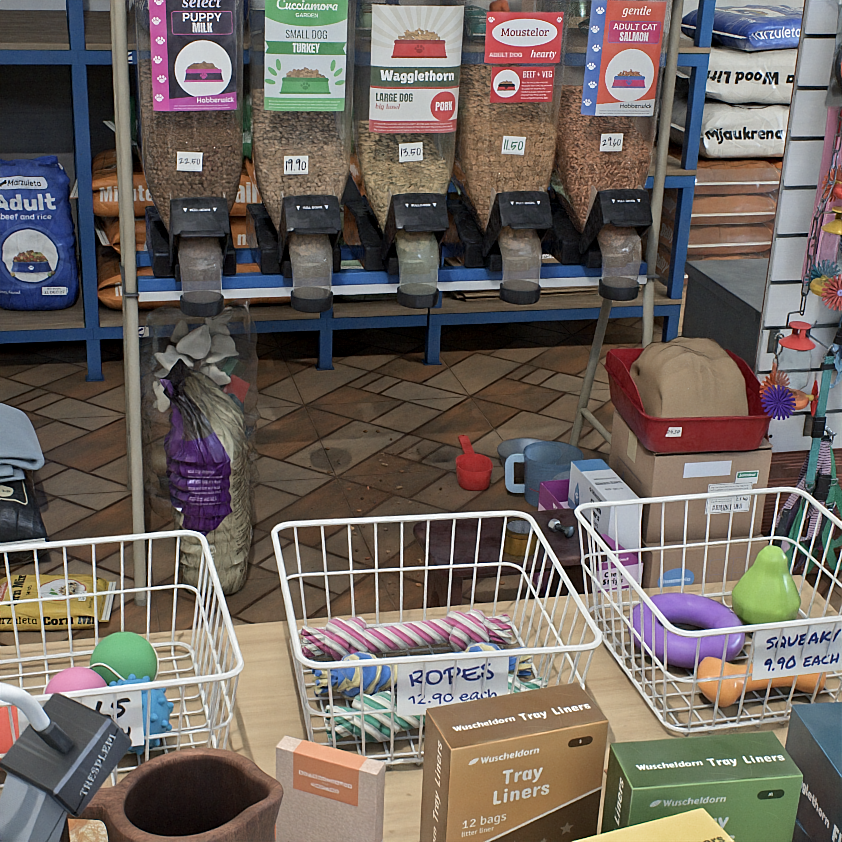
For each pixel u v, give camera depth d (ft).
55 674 4.600
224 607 4.204
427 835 3.639
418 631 4.707
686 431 9.397
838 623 4.346
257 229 10.142
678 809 3.334
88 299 13.723
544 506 10.241
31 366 14.358
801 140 9.327
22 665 4.642
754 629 4.220
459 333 15.840
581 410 12.297
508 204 9.770
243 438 10.080
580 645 4.083
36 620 9.601
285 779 3.402
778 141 15.858
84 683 4.204
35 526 10.323
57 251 13.841
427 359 14.831
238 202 13.838
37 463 10.545
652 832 3.140
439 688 4.070
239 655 3.963
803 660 4.347
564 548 8.974
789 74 15.621
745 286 10.988
